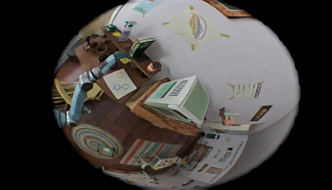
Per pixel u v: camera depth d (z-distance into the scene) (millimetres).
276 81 134
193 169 1168
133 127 1081
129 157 680
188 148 2252
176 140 1818
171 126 733
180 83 454
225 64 325
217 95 593
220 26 128
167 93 435
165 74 651
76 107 82
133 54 358
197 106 399
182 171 1069
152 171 714
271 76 154
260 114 421
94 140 366
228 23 85
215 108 803
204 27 172
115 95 447
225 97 562
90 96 409
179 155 1810
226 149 1621
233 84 409
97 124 588
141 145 1051
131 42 362
